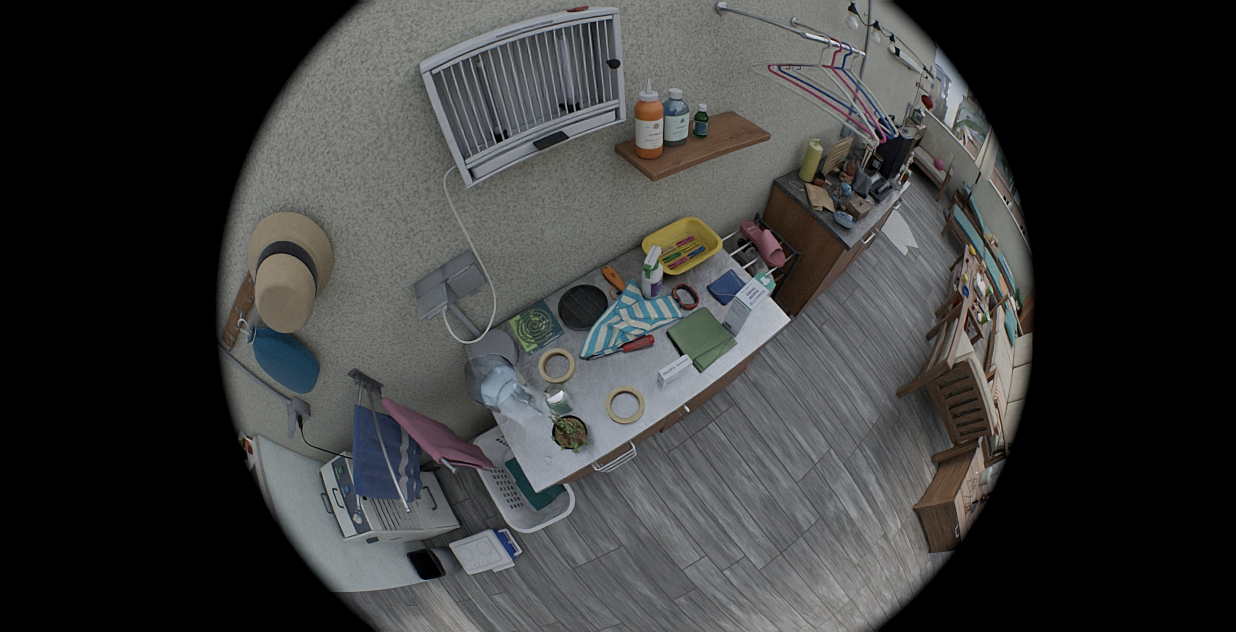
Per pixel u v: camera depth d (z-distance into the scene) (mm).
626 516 1376
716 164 1025
